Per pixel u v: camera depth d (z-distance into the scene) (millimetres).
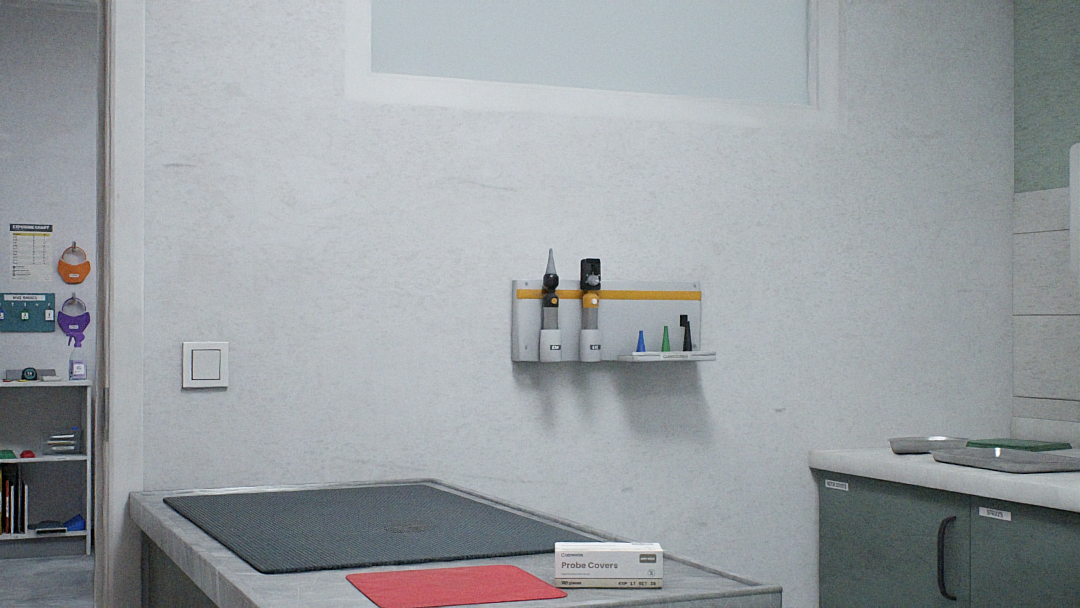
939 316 3321
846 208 3216
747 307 3105
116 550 2543
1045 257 3309
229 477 2639
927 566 2811
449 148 2824
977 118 3373
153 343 2584
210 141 2630
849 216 3219
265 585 1686
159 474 2586
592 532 2095
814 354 3176
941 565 2717
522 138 2889
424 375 2798
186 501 2427
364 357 2748
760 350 3118
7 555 6869
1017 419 3380
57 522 7124
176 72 2606
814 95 3235
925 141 3309
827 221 3194
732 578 1727
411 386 2786
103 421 2589
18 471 6944
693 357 2913
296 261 2694
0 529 6865
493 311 2859
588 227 2948
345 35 2769
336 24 2731
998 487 2596
